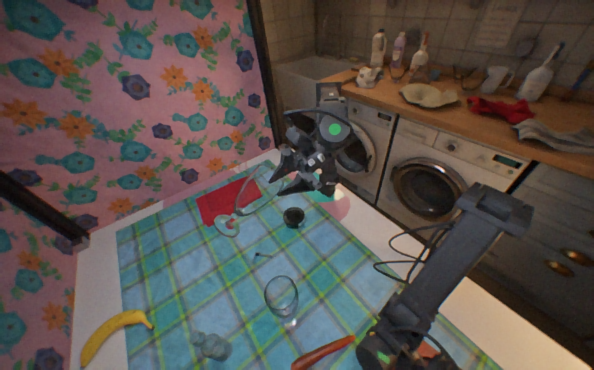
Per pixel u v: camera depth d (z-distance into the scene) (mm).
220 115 921
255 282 662
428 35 1290
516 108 919
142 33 647
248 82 922
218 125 939
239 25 792
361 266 677
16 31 514
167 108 788
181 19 685
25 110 585
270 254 728
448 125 980
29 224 656
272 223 823
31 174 657
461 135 997
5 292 494
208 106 872
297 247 741
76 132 671
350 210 847
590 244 833
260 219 842
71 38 570
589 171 709
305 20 1953
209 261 724
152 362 533
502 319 552
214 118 912
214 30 753
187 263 724
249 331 568
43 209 688
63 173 702
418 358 400
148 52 677
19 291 523
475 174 1035
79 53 592
